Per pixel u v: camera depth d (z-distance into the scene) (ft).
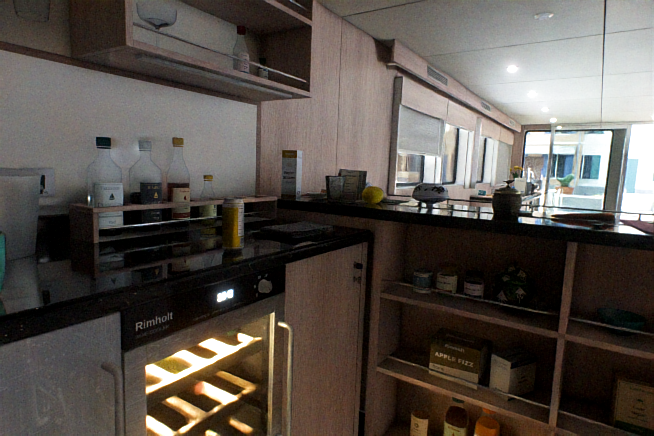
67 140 3.617
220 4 4.422
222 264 2.919
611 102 14.169
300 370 3.927
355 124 7.830
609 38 7.673
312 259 3.911
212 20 4.767
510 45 8.252
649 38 7.619
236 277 2.989
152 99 4.247
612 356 4.204
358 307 4.817
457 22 7.084
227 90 4.854
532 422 4.015
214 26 4.798
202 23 4.656
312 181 6.830
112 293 2.261
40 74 3.404
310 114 6.600
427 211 4.618
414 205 5.340
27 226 2.885
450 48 8.581
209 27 4.741
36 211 2.972
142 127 4.185
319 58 6.656
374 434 5.083
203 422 3.094
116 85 3.926
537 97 13.678
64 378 2.118
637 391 3.804
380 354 4.920
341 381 4.643
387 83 8.792
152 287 2.417
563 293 3.777
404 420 5.564
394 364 4.991
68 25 3.531
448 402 5.200
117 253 3.125
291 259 3.514
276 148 5.989
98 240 3.483
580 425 3.946
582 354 4.347
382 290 4.866
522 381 4.358
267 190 5.914
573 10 6.430
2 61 3.190
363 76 7.904
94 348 2.230
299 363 3.901
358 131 7.953
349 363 4.764
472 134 14.390
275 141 5.955
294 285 3.710
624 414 3.866
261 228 4.273
